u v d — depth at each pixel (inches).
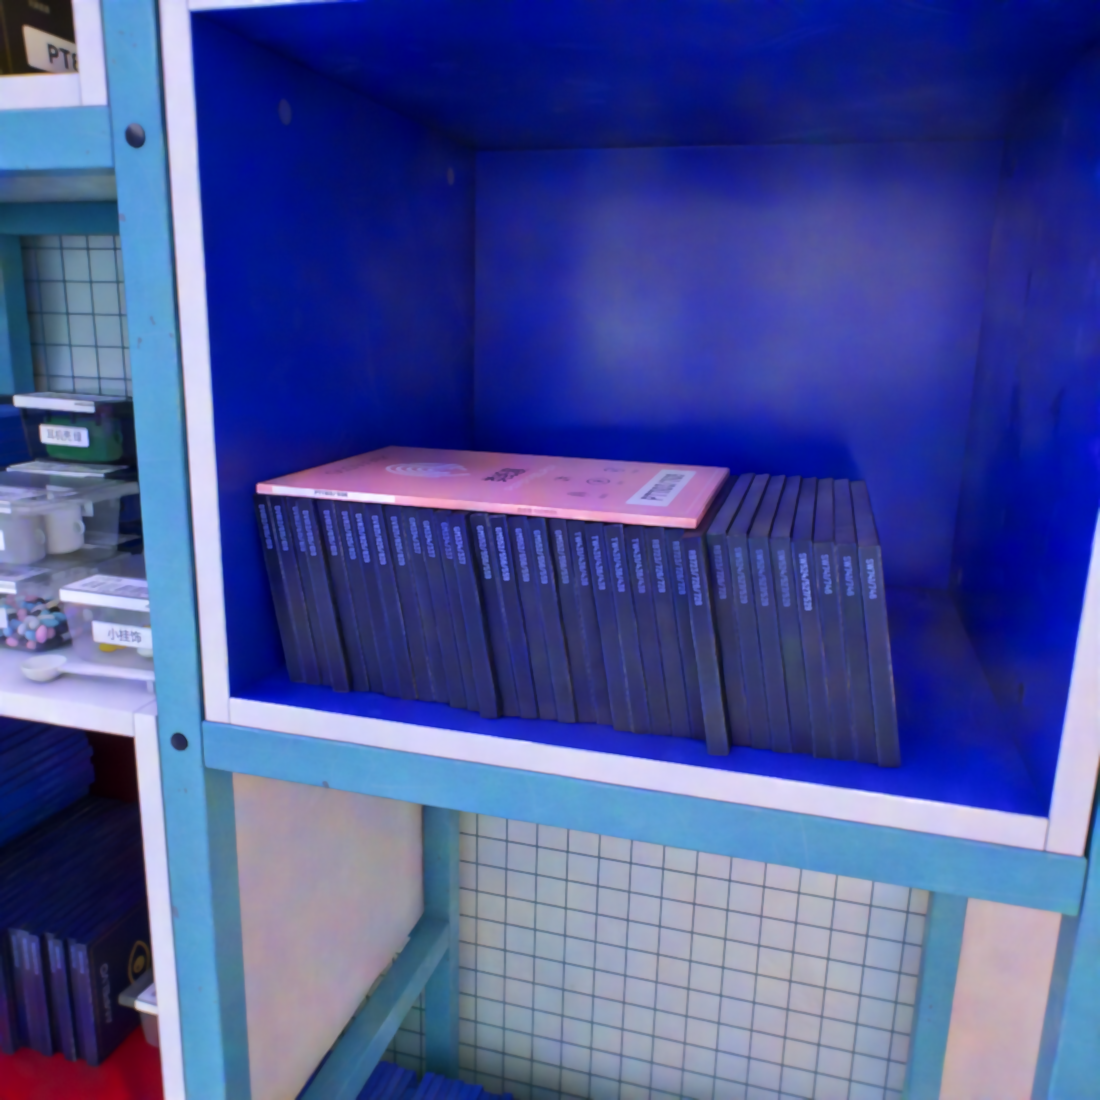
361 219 25.67
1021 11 17.09
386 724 20.63
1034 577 19.91
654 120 27.26
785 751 19.52
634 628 19.79
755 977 37.97
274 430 22.48
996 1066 37.18
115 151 19.32
